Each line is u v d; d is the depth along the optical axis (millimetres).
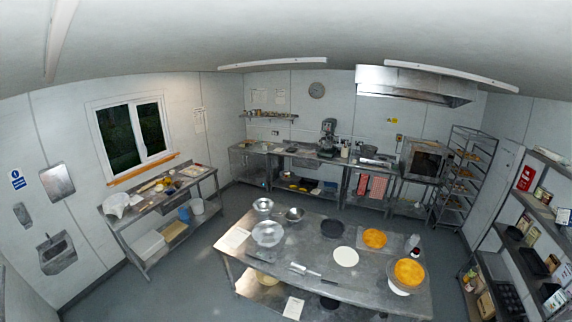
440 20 467
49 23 233
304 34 983
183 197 2147
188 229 2416
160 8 465
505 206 1370
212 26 764
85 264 1388
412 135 2707
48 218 1033
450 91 1658
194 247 2358
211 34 893
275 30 910
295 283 1062
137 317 1321
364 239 1321
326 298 1549
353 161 2793
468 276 1416
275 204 1850
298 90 3272
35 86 707
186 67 2035
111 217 1512
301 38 1078
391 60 1462
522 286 781
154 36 735
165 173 2306
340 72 2835
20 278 639
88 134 1385
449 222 2348
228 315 1536
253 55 1687
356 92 2658
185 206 2633
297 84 3233
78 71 875
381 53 1283
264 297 1577
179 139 2573
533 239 803
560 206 592
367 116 2935
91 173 1475
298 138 3660
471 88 1509
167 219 2566
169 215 2595
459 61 924
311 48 1374
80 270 1319
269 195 3633
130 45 763
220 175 3607
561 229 452
